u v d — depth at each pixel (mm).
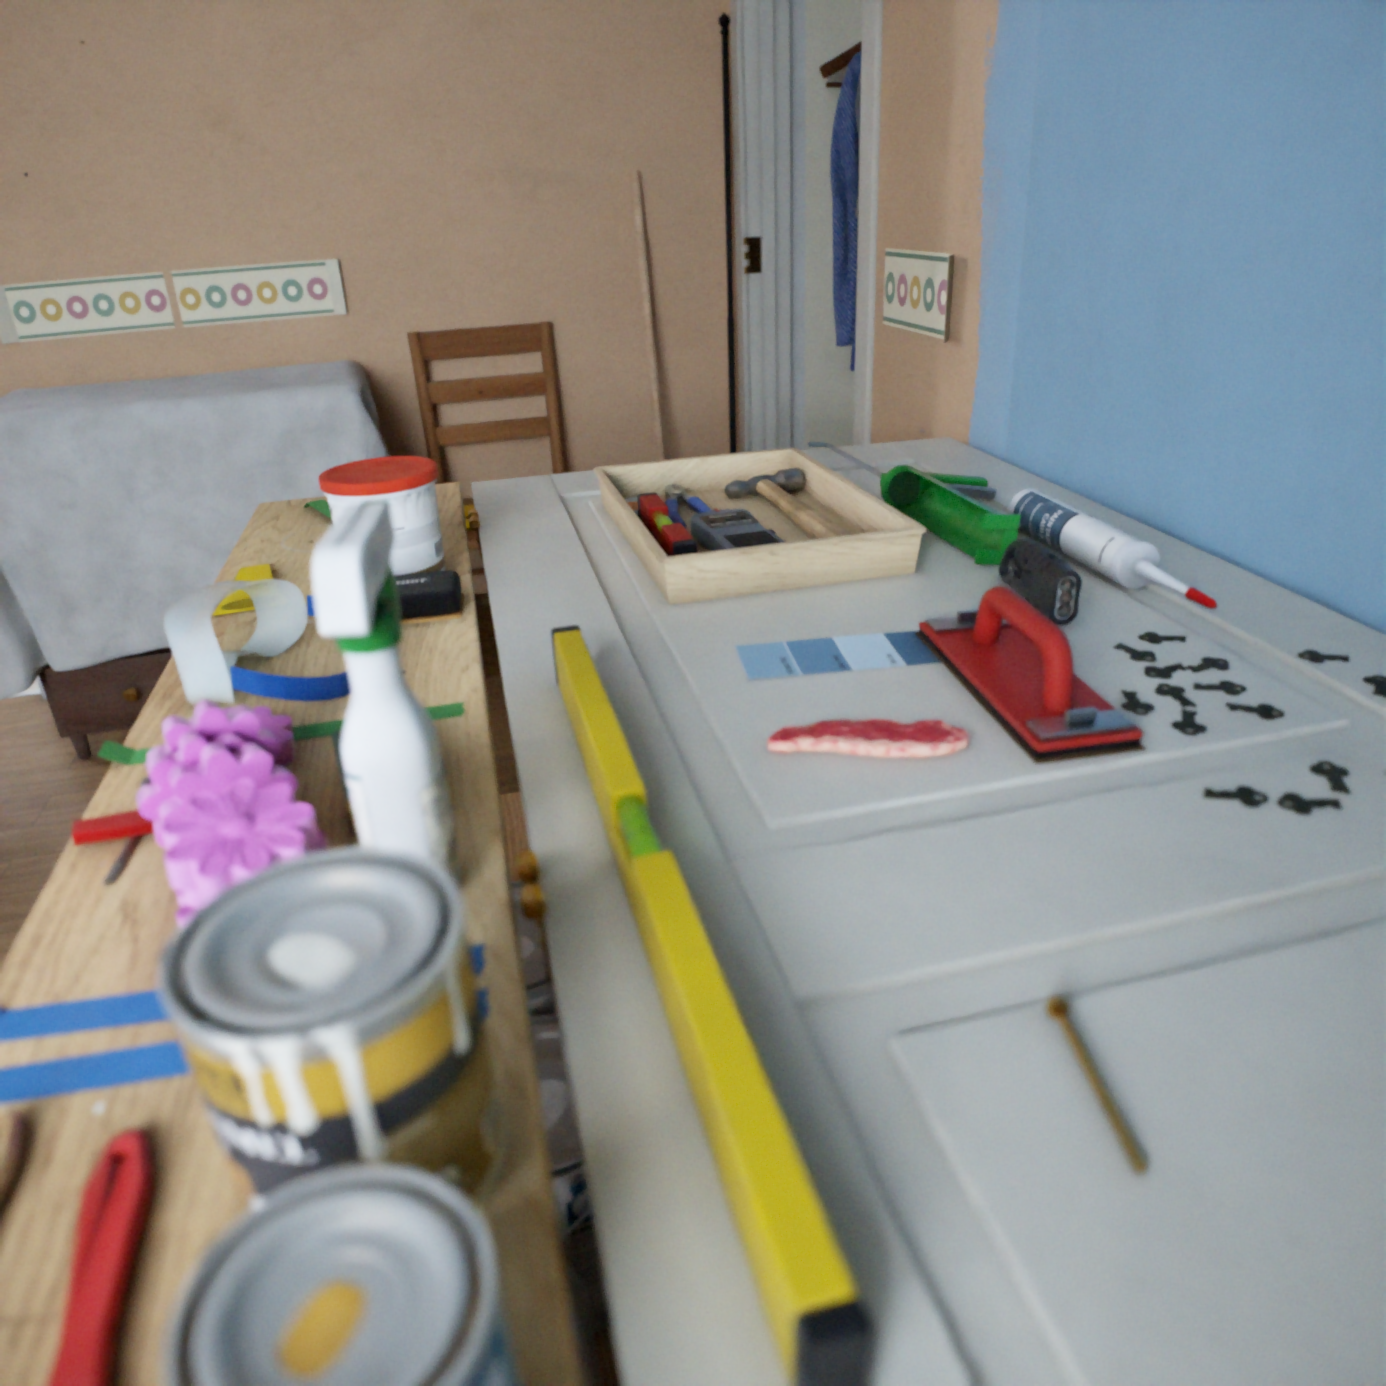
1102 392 1245
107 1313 351
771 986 511
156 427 2105
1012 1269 374
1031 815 639
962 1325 356
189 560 2229
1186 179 1046
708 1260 378
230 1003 333
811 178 2550
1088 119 1187
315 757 738
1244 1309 351
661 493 1340
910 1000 506
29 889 1942
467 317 2592
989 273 1461
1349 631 874
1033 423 1408
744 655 880
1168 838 610
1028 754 709
